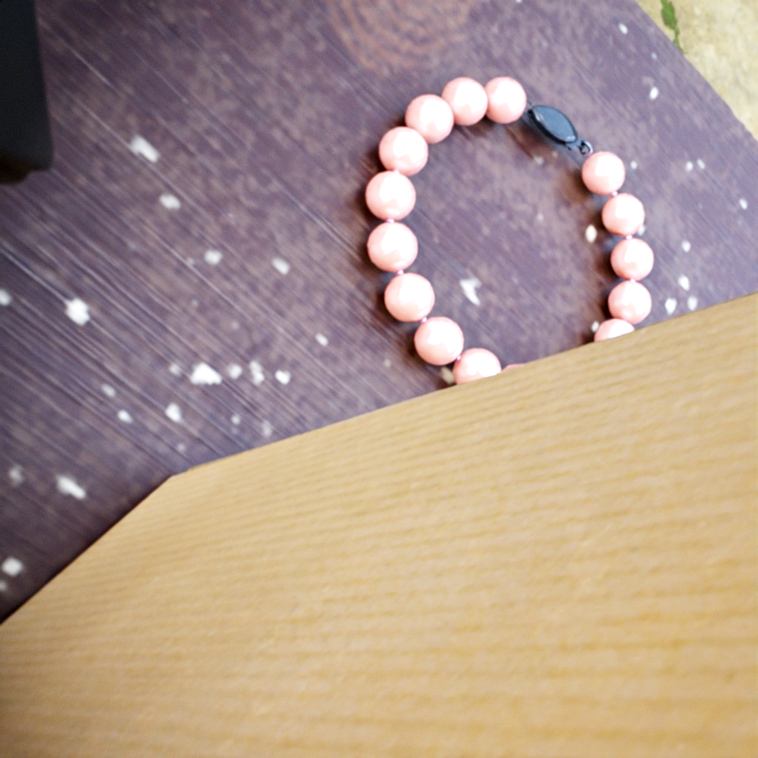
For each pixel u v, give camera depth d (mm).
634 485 90
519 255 266
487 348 257
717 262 303
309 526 132
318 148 239
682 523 81
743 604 68
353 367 237
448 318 252
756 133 2499
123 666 130
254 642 111
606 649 73
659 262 291
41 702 137
